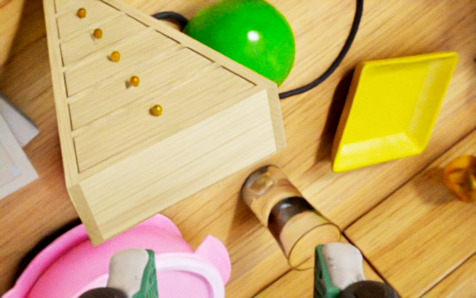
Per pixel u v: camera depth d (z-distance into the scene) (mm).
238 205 551
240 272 598
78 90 298
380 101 553
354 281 222
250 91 283
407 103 570
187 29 414
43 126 431
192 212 532
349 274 225
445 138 631
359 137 564
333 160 543
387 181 625
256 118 289
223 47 399
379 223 622
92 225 280
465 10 551
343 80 529
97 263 452
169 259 461
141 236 474
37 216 466
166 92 290
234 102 281
